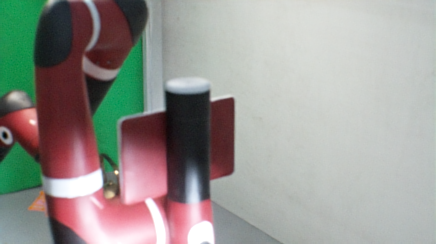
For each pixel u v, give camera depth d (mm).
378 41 1668
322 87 1878
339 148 1860
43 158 1136
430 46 1528
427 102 1566
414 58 1577
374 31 1674
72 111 1108
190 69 2457
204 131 1178
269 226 2205
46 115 1112
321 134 1915
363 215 1819
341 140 1848
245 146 2245
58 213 1145
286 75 2003
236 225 2100
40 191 2336
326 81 1860
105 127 2472
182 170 1187
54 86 1098
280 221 2149
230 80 2254
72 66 1096
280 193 2125
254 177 2231
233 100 1281
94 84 1296
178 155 1180
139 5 1207
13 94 1465
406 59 1600
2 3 2132
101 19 1135
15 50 2205
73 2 1108
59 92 1098
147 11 1232
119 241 1188
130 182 1172
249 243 1982
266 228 2221
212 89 2356
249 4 2095
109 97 2453
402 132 1651
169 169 1204
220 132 1274
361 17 1703
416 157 1624
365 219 1815
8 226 2057
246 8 2112
